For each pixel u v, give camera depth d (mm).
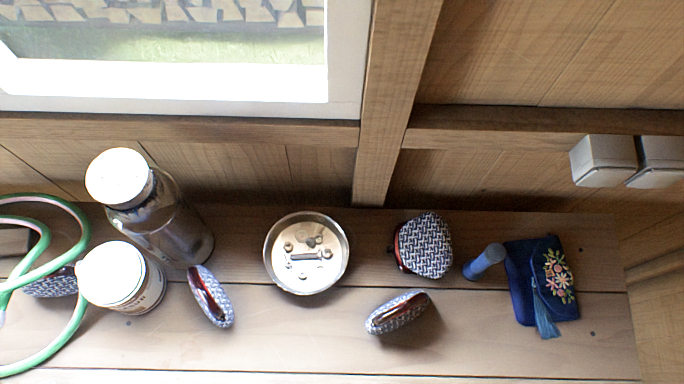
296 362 881
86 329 894
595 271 943
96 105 659
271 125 678
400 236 941
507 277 936
